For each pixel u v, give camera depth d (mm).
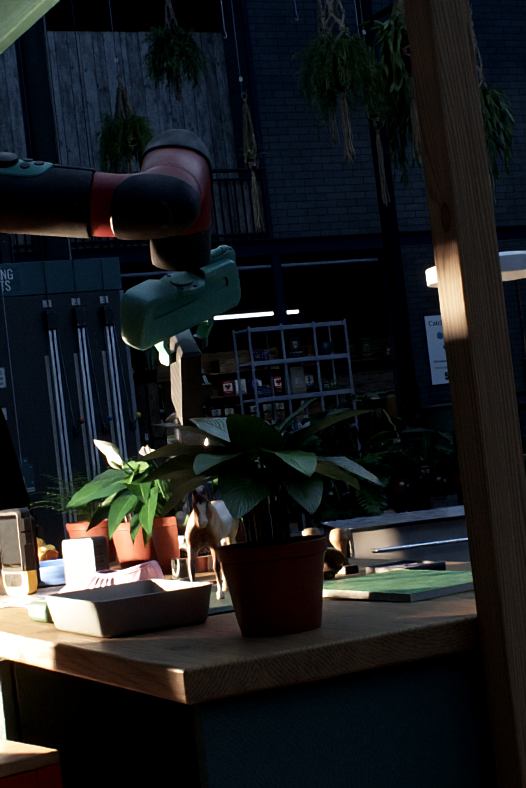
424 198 18893
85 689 2121
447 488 14877
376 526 4054
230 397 20891
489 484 1621
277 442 1695
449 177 1631
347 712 1612
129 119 11844
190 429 1713
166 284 2141
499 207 19347
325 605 1927
